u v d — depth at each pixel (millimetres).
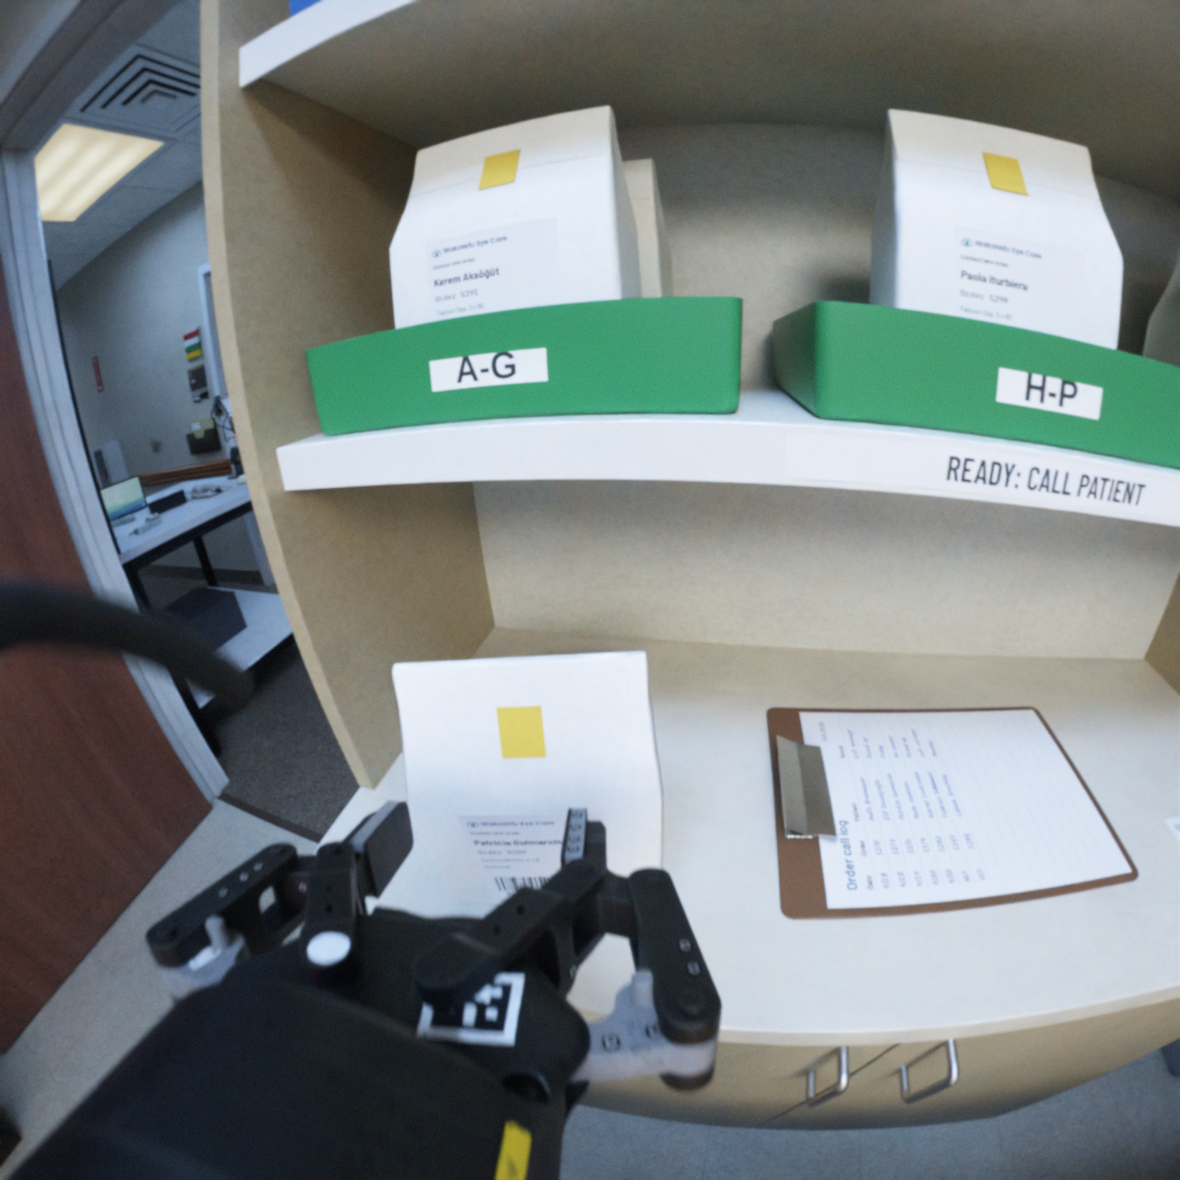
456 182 245
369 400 275
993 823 319
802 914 286
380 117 279
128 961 790
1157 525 397
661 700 512
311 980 74
